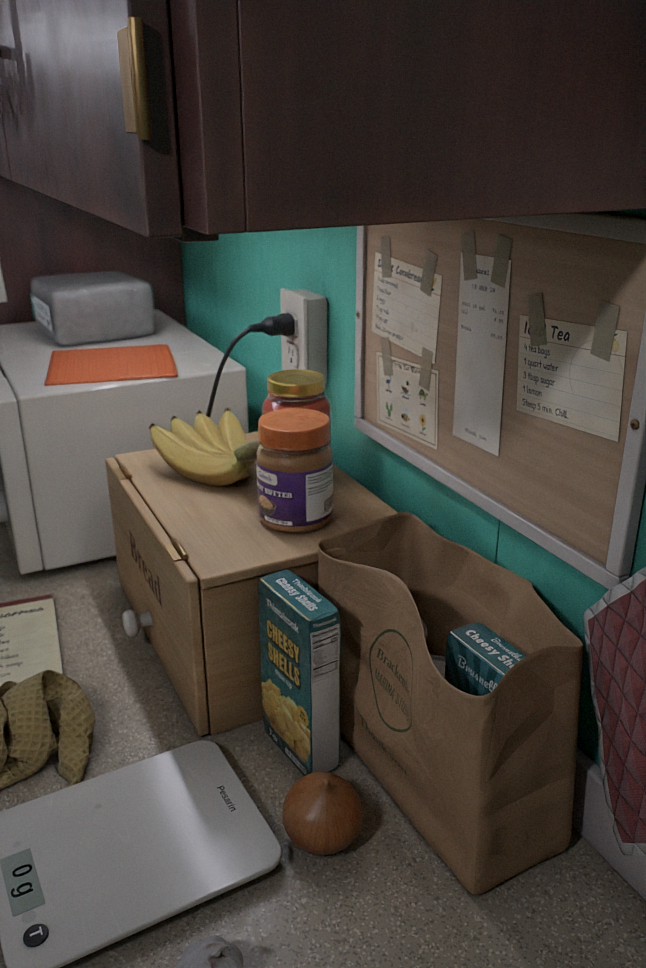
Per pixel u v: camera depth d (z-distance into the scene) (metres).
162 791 0.733
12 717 0.777
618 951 0.609
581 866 0.679
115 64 0.397
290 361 1.043
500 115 0.427
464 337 0.739
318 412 0.837
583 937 0.620
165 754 0.776
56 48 0.515
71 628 1.004
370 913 0.639
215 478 0.920
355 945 0.614
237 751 0.805
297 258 1.054
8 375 1.100
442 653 0.821
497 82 0.419
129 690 0.893
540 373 0.655
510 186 0.445
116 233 1.436
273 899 0.651
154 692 0.890
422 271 0.781
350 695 0.781
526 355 0.666
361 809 0.694
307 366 1.012
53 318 1.217
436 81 0.404
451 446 0.791
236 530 0.839
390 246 0.826
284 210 0.393
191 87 0.364
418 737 0.668
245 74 0.363
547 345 0.642
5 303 1.397
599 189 0.473
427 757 0.658
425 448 0.835
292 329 1.009
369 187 0.409
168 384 1.089
